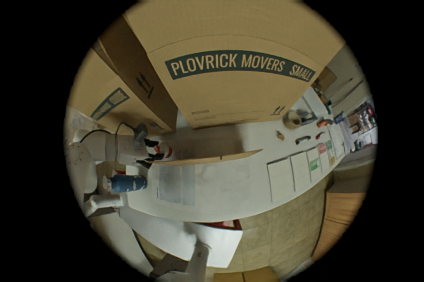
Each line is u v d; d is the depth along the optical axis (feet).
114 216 1.140
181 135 1.218
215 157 0.624
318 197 2.405
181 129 1.251
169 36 0.212
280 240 1.864
